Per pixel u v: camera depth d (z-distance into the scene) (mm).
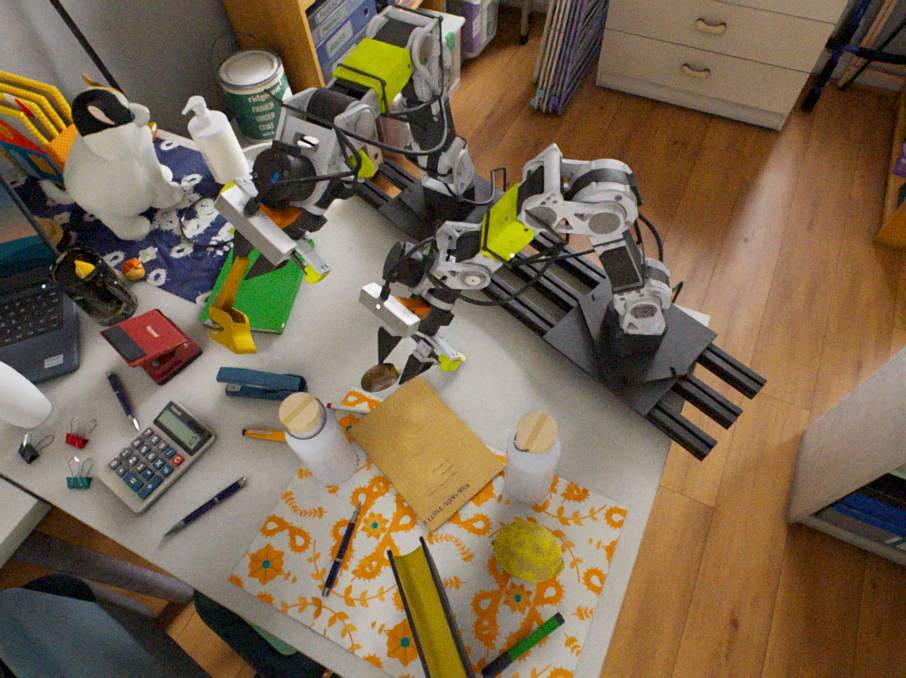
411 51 727
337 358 993
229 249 1133
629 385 897
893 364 1267
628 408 923
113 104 1019
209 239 1149
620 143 2322
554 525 830
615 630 1407
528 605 776
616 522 829
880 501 1263
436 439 900
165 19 1527
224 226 1166
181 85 1645
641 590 1452
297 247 738
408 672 741
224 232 1157
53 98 1132
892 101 2391
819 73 2479
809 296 1898
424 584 579
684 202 2140
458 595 786
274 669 994
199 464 902
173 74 1608
